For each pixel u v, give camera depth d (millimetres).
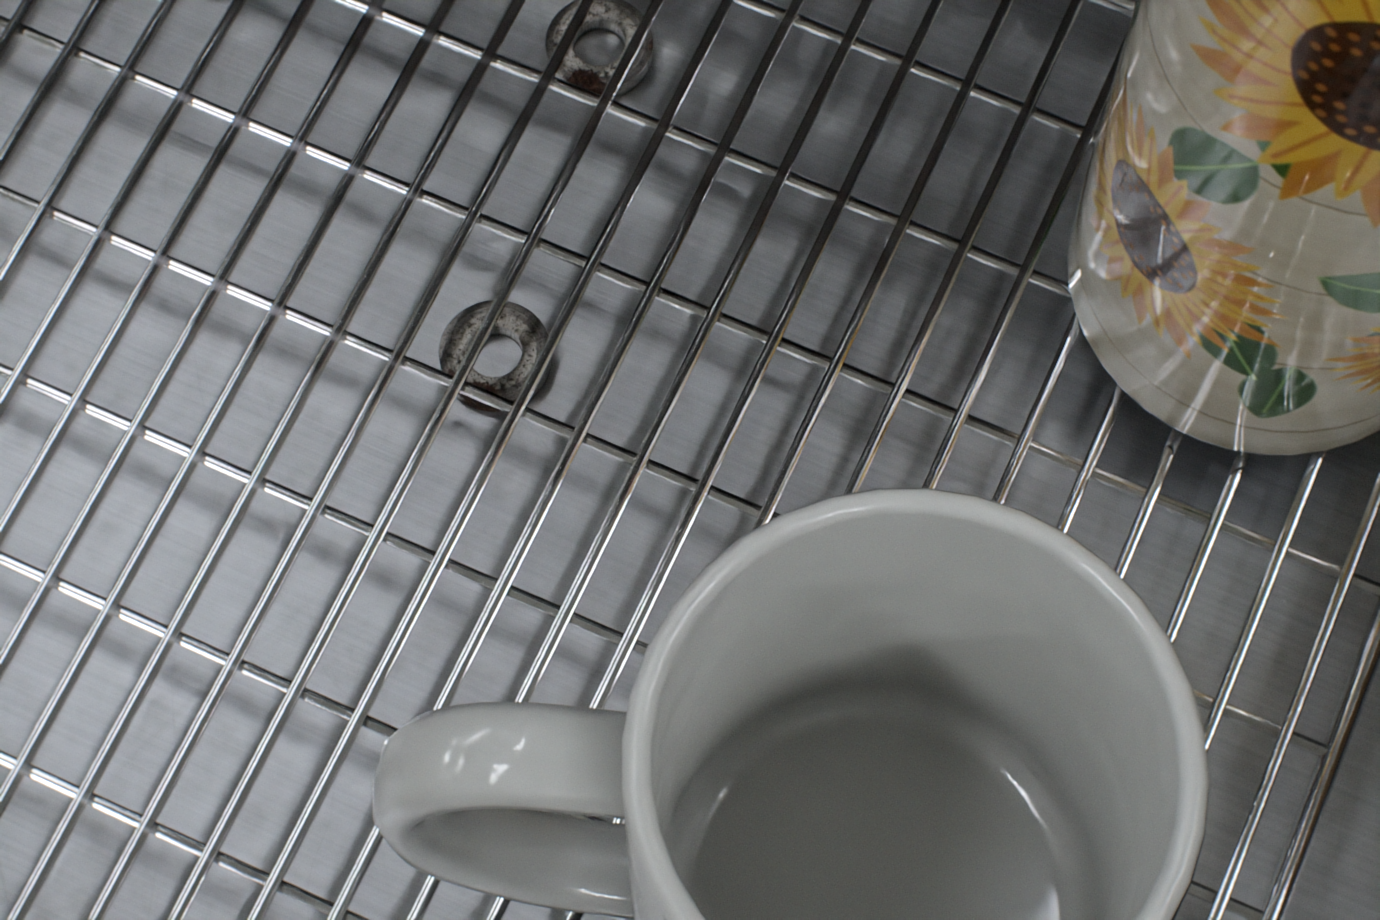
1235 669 486
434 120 547
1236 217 426
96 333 530
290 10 557
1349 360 458
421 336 530
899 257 536
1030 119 547
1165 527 515
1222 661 505
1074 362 528
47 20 556
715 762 469
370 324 531
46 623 509
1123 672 402
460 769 393
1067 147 545
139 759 499
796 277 534
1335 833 493
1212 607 509
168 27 555
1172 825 381
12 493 518
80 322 531
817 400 505
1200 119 414
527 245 517
